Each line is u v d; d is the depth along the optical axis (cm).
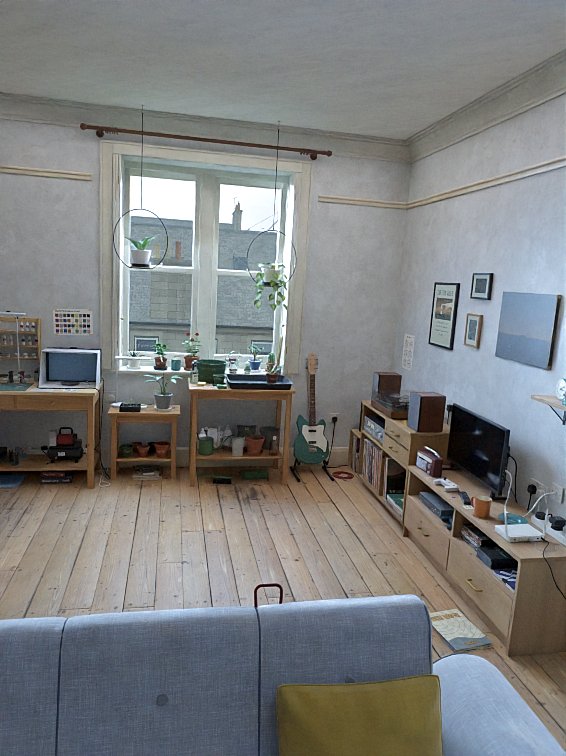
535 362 305.7
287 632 129.2
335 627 131.5
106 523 369.5
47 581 297.8
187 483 448.6
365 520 398.7
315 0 237.2
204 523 378.3
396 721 121.2
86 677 119.3
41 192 426.1
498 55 284.7
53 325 445.3
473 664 148.6
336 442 512.3
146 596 289.5
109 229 439.0
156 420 445.6
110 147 428.5
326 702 121.7
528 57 285.2
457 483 340.9
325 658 130.2
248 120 431.8
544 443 300.2
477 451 332.5
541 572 253.7
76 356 440.4
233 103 390.0
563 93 291.0
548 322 295.8
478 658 152.2
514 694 140.7
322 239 475.6
